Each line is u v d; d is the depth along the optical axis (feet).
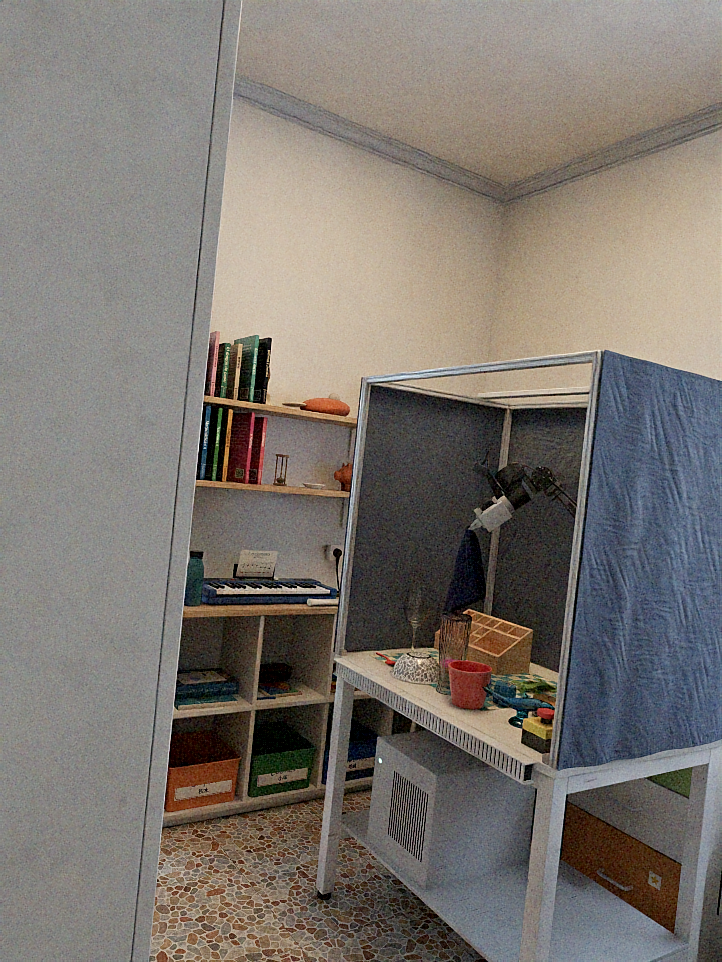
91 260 1.920
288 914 6.781
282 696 8.978
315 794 9.203
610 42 7.484
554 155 10.112
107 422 1.973
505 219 11.584
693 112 8.649
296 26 7.753
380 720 9.841
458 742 5.342
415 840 6.212
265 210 9.387
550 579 7.435
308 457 10.000
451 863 6.197
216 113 2.081
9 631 1.876
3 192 1.796
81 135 1.884
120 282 1.965
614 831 6.863
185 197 2.045
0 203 1.794
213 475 8.488
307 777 9.108
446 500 7.746
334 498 10.278
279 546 9.853
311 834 8.307
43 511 1.900
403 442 7.401
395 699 6.042
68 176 1.874
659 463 4.984
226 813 8.537
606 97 8.517
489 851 6.428
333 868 7.083
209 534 9.288
